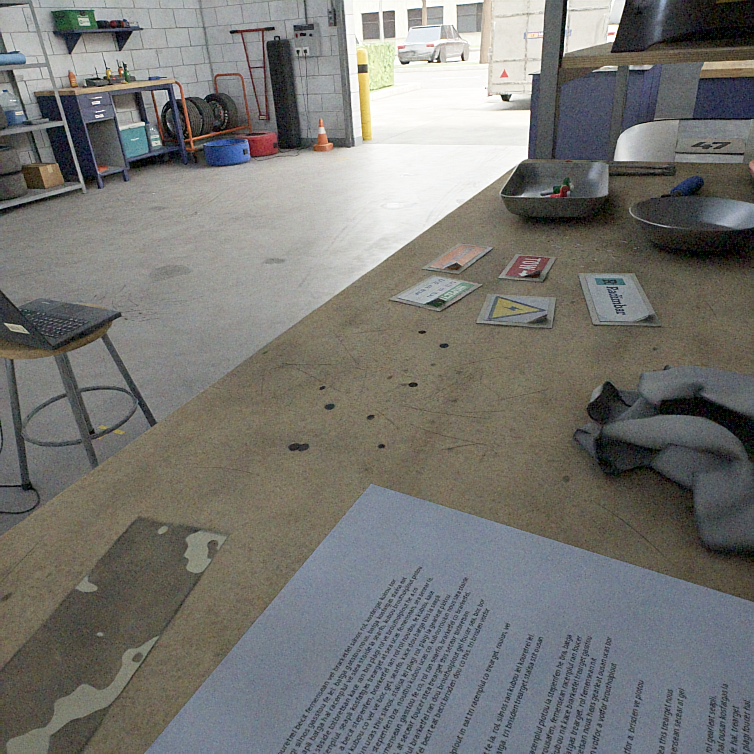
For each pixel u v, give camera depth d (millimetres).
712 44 1231
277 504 355
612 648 259
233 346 2693
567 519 329
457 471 371
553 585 290
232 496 363
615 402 419
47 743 239
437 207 4621
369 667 258
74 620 290
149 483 379
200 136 7256
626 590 285
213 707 247
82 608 296
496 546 314
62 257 4068
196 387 2387
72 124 5856
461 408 433
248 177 6148
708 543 299
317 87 7350
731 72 2940
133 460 402
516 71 9355
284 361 514
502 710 239
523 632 269
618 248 716
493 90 9628
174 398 2322
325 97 7364
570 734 229
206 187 5834
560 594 285
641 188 962
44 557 328
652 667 250
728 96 3001
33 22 5766
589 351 496
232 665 263
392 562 309
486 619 276
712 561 298
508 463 375
